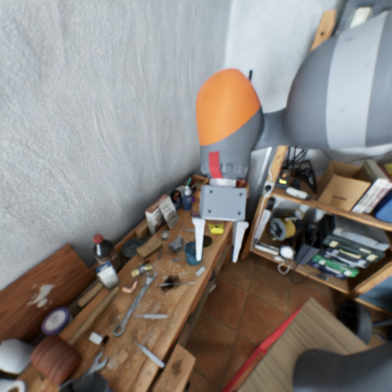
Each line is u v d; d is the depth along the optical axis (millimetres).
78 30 480
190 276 724
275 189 1202
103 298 624
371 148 1175
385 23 149
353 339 547
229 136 294
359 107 164
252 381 468
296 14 1027
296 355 513
